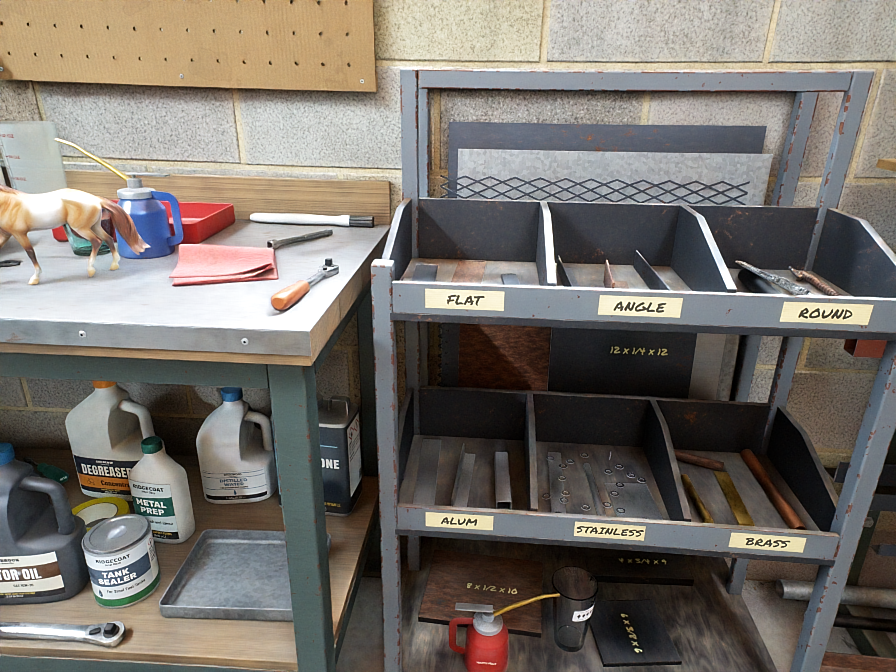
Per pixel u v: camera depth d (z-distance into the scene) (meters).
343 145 1.288
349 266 1.031
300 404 0.845
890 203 1.254
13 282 0.920
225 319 0.798
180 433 1.589
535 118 1.240
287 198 1.318
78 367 0.848
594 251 1.131
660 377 1.364
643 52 1.184
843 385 1.406
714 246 0.930
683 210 1.067
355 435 1.351
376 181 1.291
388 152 1.287
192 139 1.308
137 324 0.782
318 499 0.927
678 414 1.243
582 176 1.263
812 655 1.066
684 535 0.996
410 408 1.230
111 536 1.126
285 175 1.321
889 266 0.901
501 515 1.008
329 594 1.022
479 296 0.869
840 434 1.452
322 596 0.978
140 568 1.132
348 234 1.240
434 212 1.125
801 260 1.110
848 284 0.999
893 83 1.174
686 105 1.212
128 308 0.829
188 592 1.166
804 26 1.150
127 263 1.022
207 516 1.367
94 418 1.345
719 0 1.144
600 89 1.031
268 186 1.311
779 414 1.211
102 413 1.345
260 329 0.771
